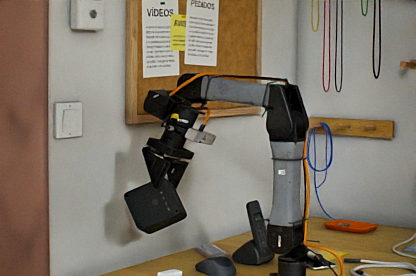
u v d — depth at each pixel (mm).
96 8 1936
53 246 1890
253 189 2573
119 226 2073
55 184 1890
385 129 2575
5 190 282
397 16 2557
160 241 2208
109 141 2034
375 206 2619
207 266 1984
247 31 2488
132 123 2067
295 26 2748
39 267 295
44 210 297
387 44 2580
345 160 2674
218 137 2410
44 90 295
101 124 2009
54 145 1884
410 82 2540
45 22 294
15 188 285
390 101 2580
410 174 2549
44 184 296
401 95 2559
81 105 1938
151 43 2127
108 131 2030
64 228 1917
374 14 2524
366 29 2619
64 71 1902
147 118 2113
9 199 283
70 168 1928
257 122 2578
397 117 2568
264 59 2598
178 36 2216
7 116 281
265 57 2603
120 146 2067
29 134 290
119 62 2054
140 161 2131
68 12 1905
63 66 1899
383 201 2603
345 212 2679
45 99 296
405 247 2241
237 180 2499
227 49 2406
